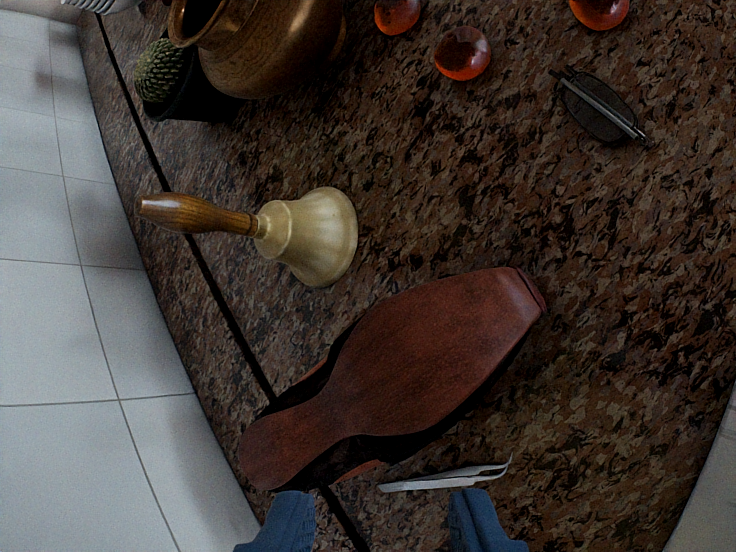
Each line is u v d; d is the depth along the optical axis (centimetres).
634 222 24.5
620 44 25.1
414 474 32.5
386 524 33.6
